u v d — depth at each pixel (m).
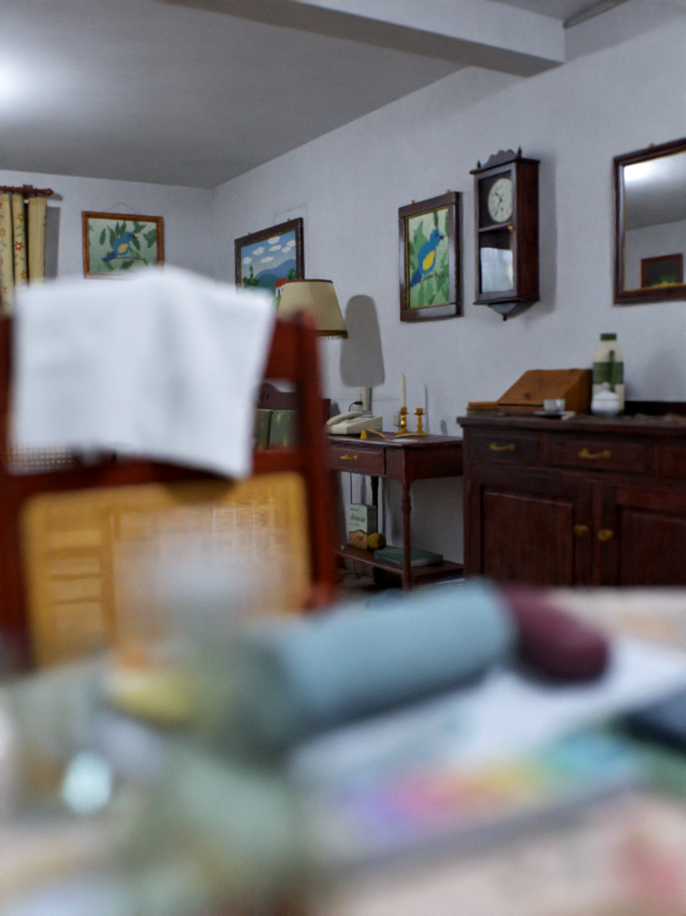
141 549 0.962
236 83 3.857
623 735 0.584
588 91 3.153
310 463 1.091
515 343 3.563
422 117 3.983
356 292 4.538
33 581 0.891
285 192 5.114
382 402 4.398
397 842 0.423
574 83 3.207
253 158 5.185
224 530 1.023
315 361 1.097
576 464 2.728
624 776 0.483
